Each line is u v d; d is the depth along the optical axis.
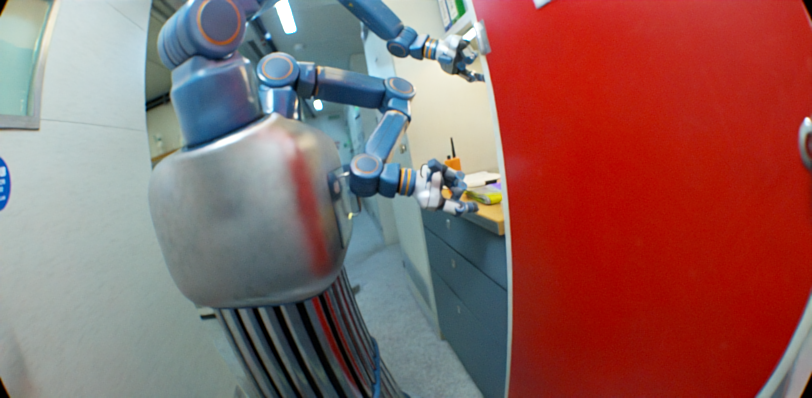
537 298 0.469
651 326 0.214
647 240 0.226
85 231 0.311
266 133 0.328
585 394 0.326
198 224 0.319
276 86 0.565
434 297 1.313
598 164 0.287
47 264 0.164
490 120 1.250
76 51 0.227
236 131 0.311
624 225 0.260
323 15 1.654
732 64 0.083
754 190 0.088
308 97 0.671
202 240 0.323
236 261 0.334
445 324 1.208
